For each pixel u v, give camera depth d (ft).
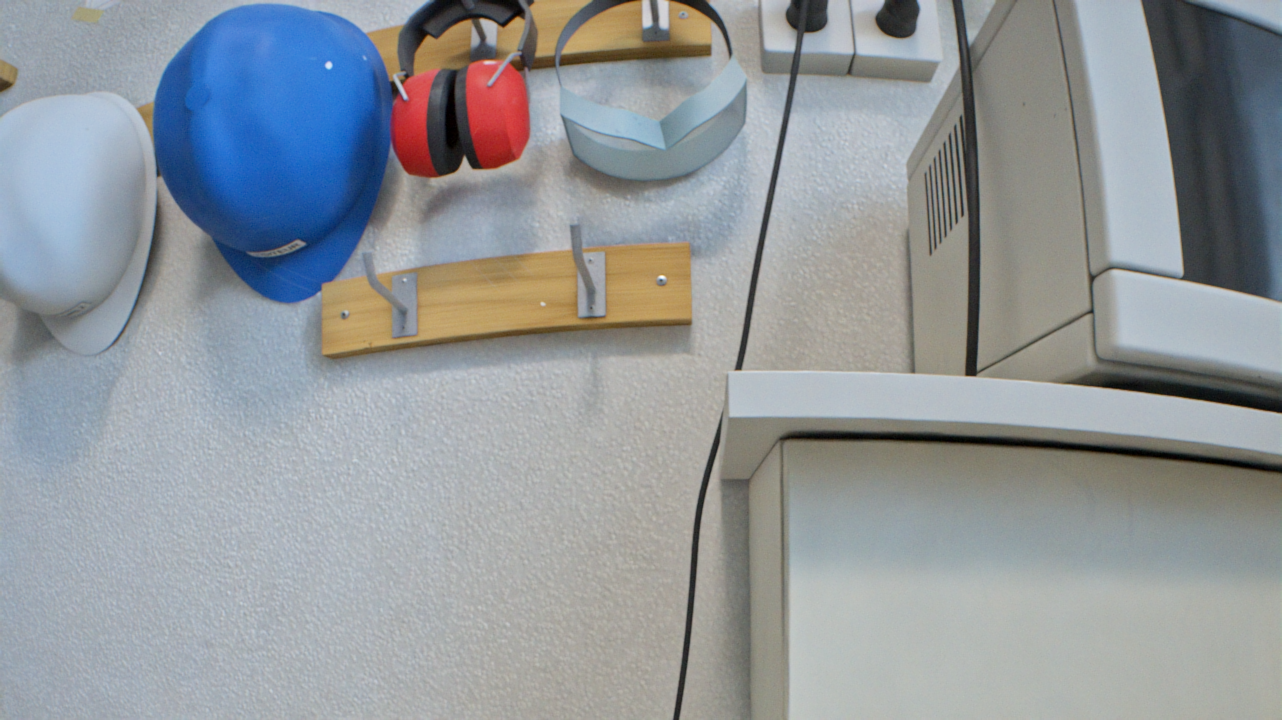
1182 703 1.119
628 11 1.695
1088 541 1.065
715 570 2.178
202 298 2.006
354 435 2.113
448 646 2.263
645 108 1.841
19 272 1.565
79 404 2.094
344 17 1.750
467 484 2.142
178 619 2.274
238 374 2.070
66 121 1.425
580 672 2.267
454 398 2.080
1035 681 1.122
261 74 1.339
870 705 1.143
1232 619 1.080
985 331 1.350
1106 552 1.068
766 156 1.869
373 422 2.102
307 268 1.938
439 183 1.913
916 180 1.659
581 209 1.929
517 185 1.913
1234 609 1.076
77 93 1.776
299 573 2.223
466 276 1.923
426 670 2.284
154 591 2.253
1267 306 0.841
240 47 1.298
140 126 1.677
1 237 1.452
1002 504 1.060
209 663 2.307
